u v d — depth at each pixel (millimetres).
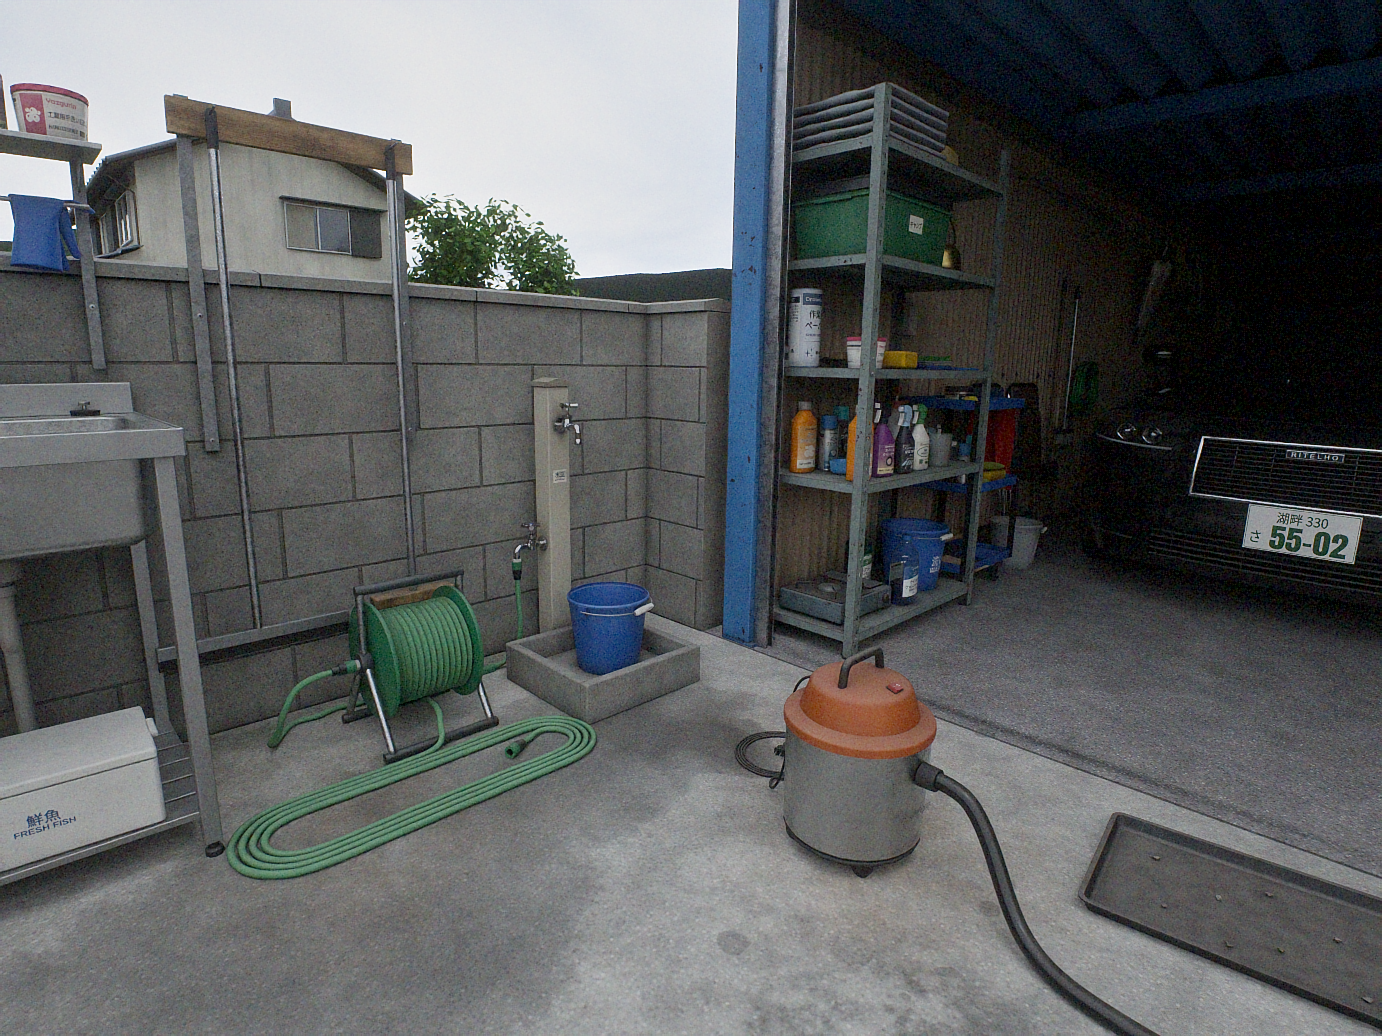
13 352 1526
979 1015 1116
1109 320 5178
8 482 1171
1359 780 1769
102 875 1375
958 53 3047
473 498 2349
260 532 1926
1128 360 5624
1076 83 3553
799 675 2369
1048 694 2250
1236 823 1600
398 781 1728
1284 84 3317
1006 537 3627
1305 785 1749
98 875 1374
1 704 1596
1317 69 3225
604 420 2673
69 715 1687
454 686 2001
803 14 2518
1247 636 2761
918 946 1254
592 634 2198
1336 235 6691
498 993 1145
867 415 2326
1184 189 5382
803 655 2533
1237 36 3054
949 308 3535
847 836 1395
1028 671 2421
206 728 1399
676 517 2756
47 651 1642
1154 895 1373
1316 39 3119
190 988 1131
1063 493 5019
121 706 1763
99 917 1269
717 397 2615
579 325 2531
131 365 1675
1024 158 3853
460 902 1341
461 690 2038
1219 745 1943
